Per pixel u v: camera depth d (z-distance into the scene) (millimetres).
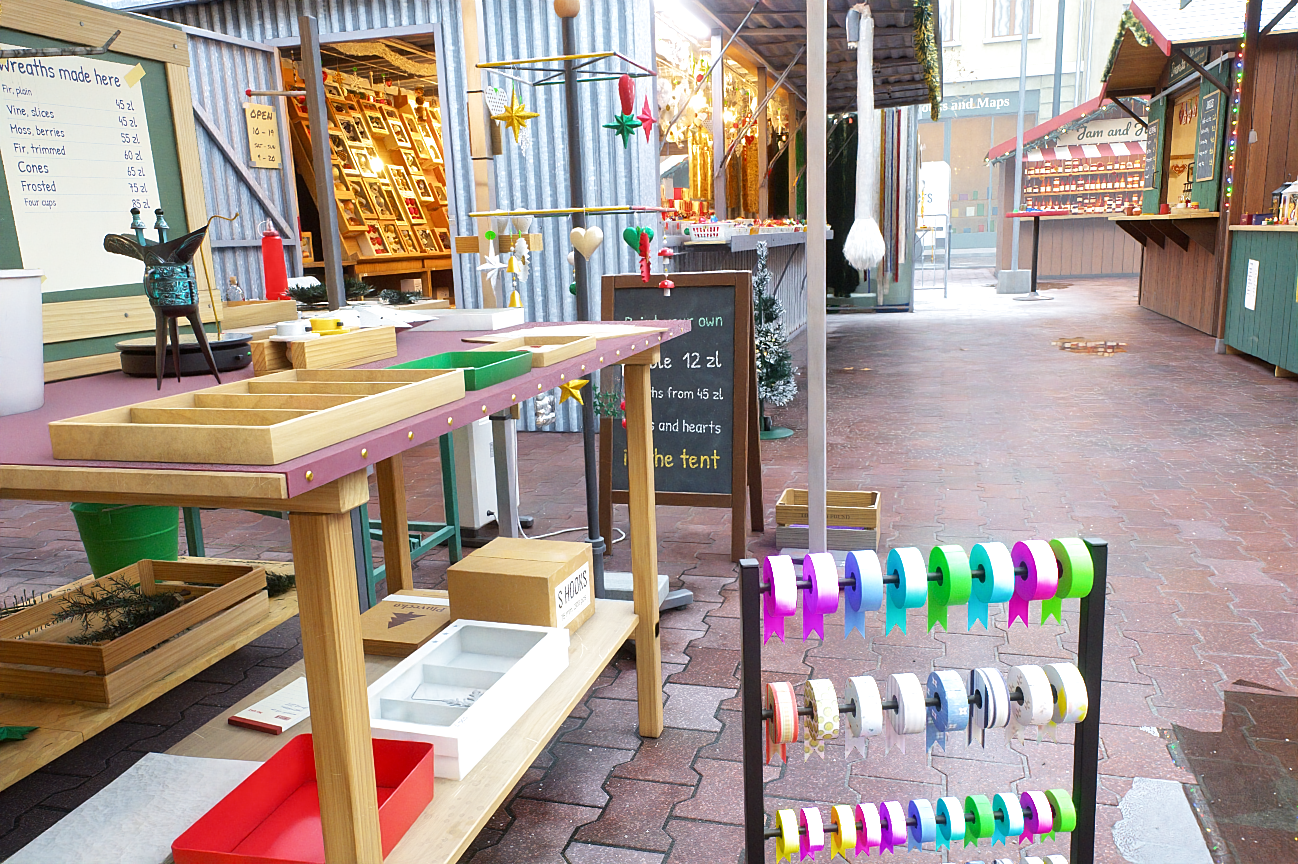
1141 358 6963
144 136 1771
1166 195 9981
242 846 1230
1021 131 13280
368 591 2601
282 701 1604
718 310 2998
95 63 1671
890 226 11197
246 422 870
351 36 4995
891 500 3624
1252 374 6088
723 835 1652
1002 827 1194
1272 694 2074
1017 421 4958
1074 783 1201
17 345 1067
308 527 894
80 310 1639
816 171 2633
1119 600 2600
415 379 1087
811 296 2701
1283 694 2072
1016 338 8454
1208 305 8130
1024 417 5050
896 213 10967
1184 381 5940
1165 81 9994
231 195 4892
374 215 6439
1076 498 3558
